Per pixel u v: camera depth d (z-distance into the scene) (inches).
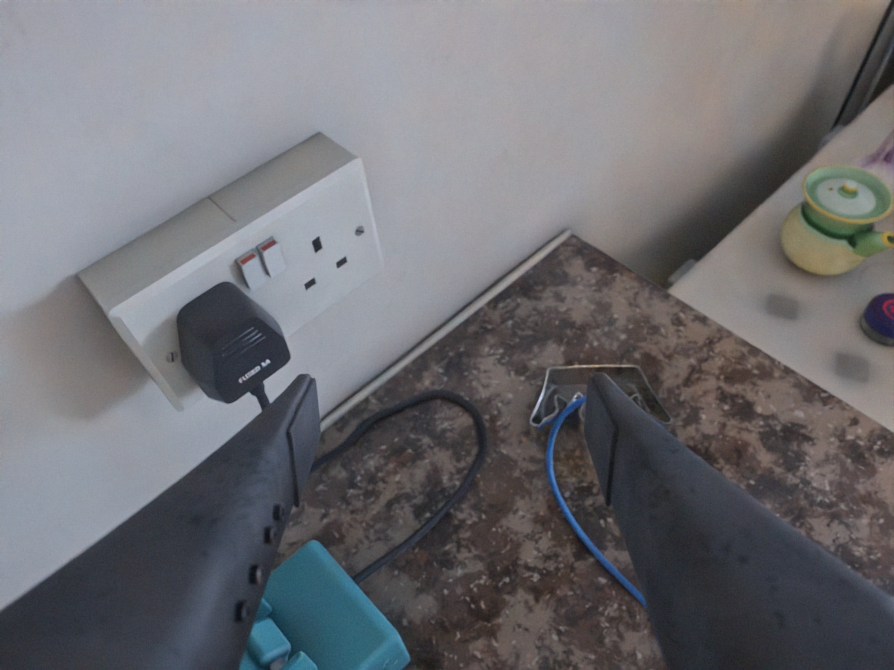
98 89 11.13
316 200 13.83
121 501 16.91
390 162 16.92
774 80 31.91
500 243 22.76
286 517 5.81
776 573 4.04
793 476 19.03
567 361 21.86
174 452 17.28
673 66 24.31
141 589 3.92
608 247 29.17
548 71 19.35
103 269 12.66
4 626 3.65
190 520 4.55
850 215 23.92
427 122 17.05
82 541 16.73
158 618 3.73
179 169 12.98
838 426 19.86
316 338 18.74
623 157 25.51
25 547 15.53
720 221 38.01
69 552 16.62
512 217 22.38
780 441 19.69
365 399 21.48
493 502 19.14
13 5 9.66
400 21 14.69
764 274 26.61
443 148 18.03
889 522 18.06
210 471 5.14
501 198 21.29
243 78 12.85
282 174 13.99
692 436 19.98
